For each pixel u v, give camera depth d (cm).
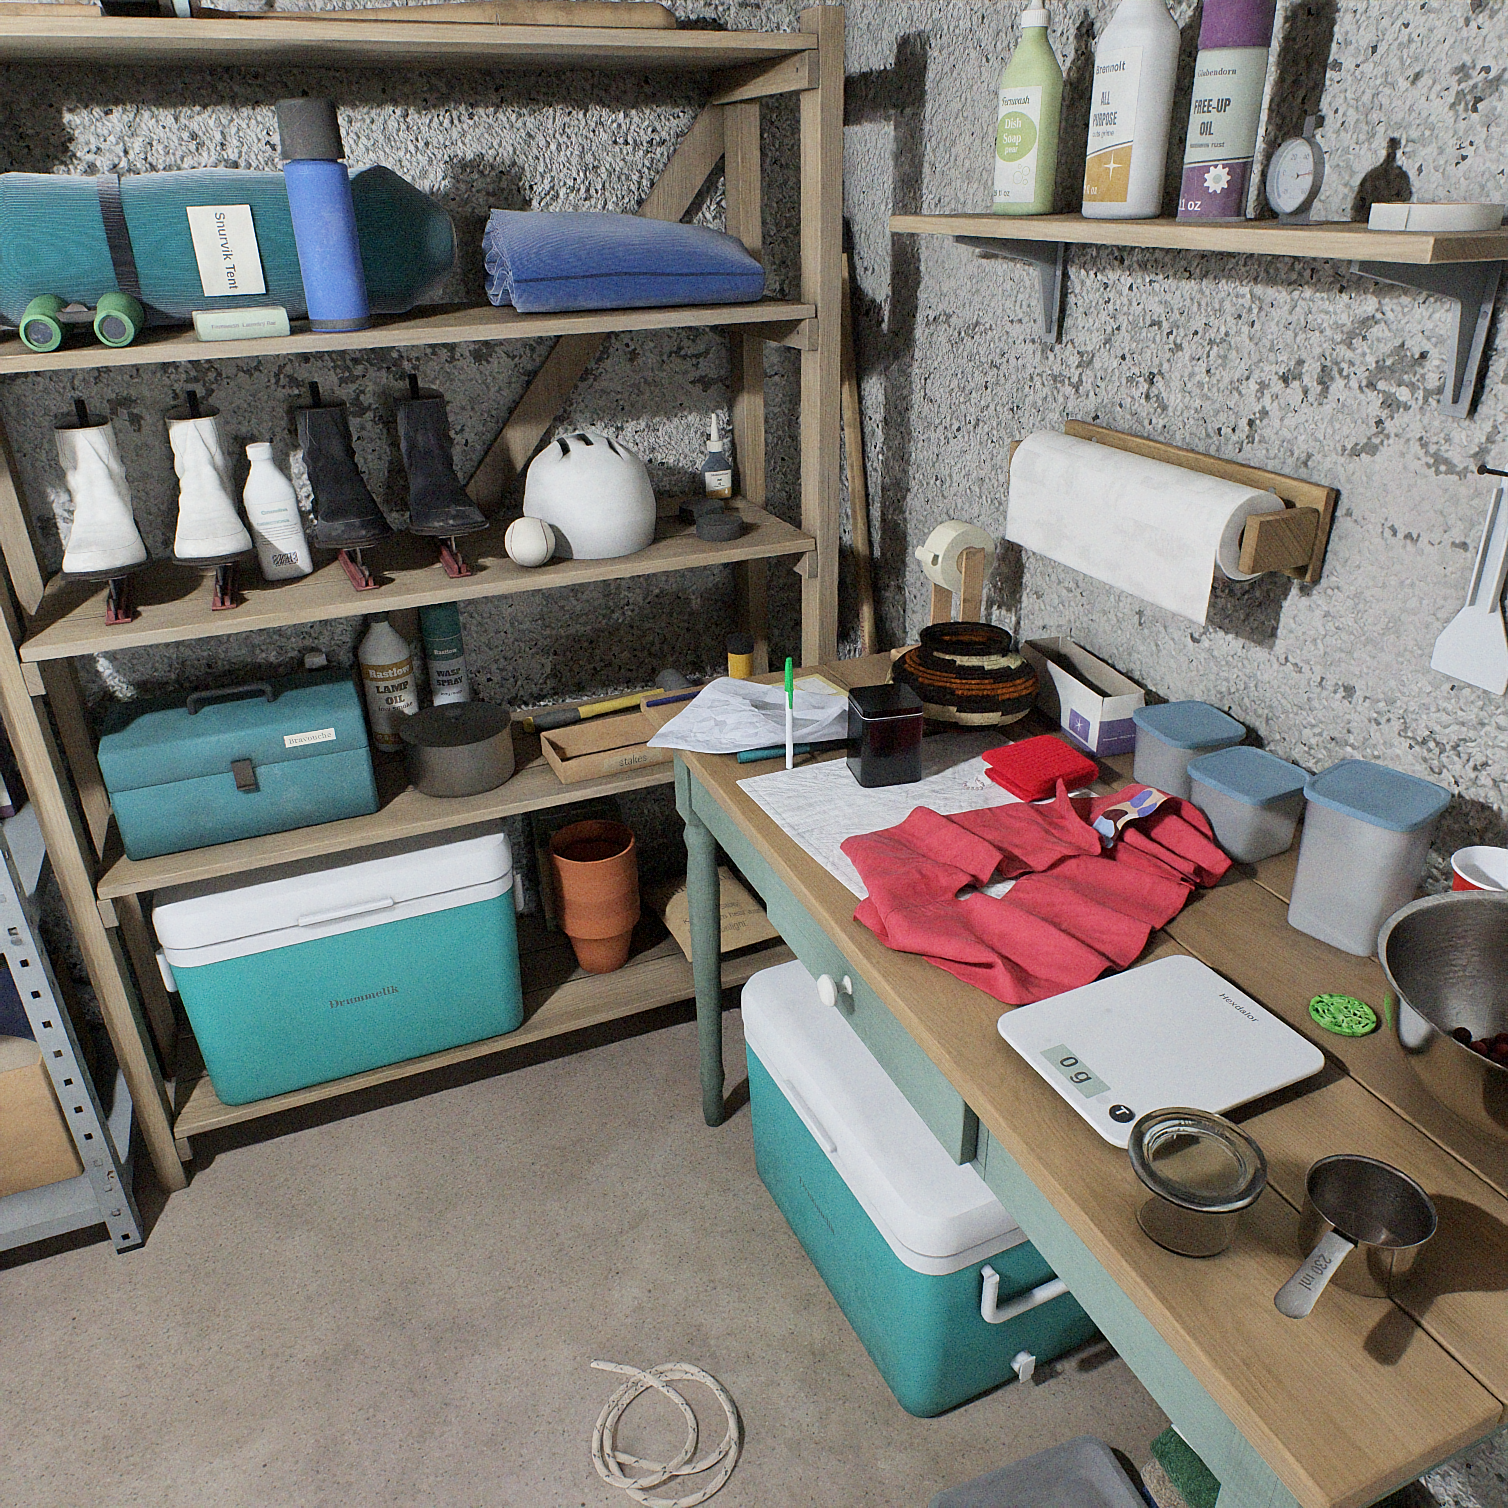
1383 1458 66.3
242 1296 168.8
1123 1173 85.8
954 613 195.8
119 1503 142.1
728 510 201.7
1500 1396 69.6
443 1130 198.1
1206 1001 100.7
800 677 172.5
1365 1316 74.6
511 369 193.2
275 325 144.6
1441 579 110.7
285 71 164.3
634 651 222.9
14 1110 168.5
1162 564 128.2
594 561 175.9
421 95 172.1
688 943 215.6
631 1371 155.1
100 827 188.0
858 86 192.4
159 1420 151.7
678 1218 180.4
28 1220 169.3
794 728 155.4
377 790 187.8
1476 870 105.7
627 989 212.7
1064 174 149.8
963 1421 149.9
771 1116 171.8
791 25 188.6
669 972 217.0
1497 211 90.3
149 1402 154.0
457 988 193.1
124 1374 157.8
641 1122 199.0
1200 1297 76.2
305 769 173.3
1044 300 154.1
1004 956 108.5
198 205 147.5
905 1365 146.1
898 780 140.8
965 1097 95.7
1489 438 104.0
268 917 173.8
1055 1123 90.5
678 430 208.3
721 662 231.4
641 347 199.9
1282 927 113.4
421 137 174.5
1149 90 117.1
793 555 190.2
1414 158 105.3
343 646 200.9
